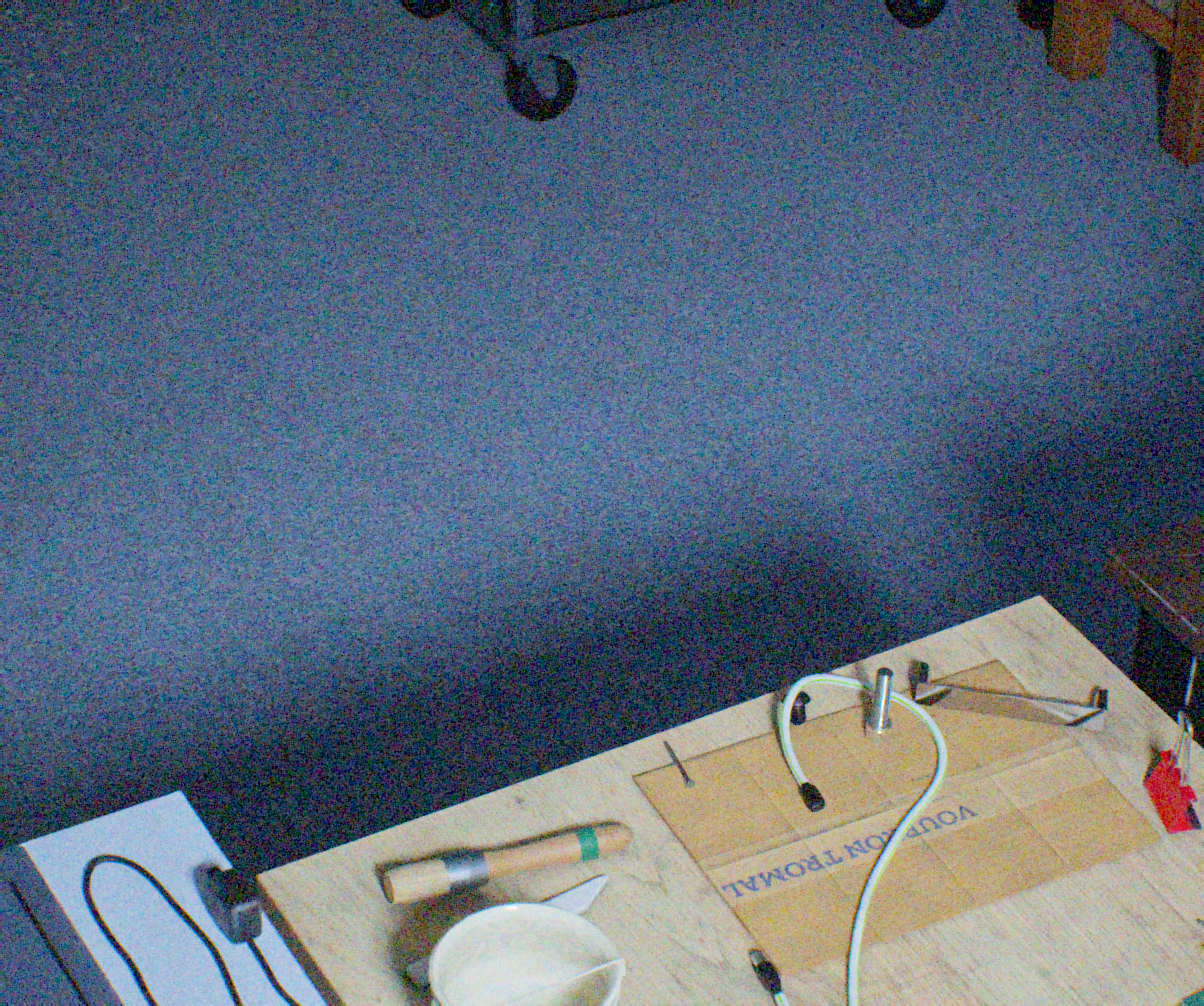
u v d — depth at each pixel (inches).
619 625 134.89
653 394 149.36
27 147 167.43
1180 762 83.10
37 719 128.63
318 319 153.98
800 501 142.63
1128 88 176.27
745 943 77.13
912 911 77.97
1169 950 77.16
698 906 78.18
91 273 157.02
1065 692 85.42
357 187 164.52
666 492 142.92
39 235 159.95
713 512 141.76
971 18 182.68
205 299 155.24
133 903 77.61
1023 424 148.19
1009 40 180.55
